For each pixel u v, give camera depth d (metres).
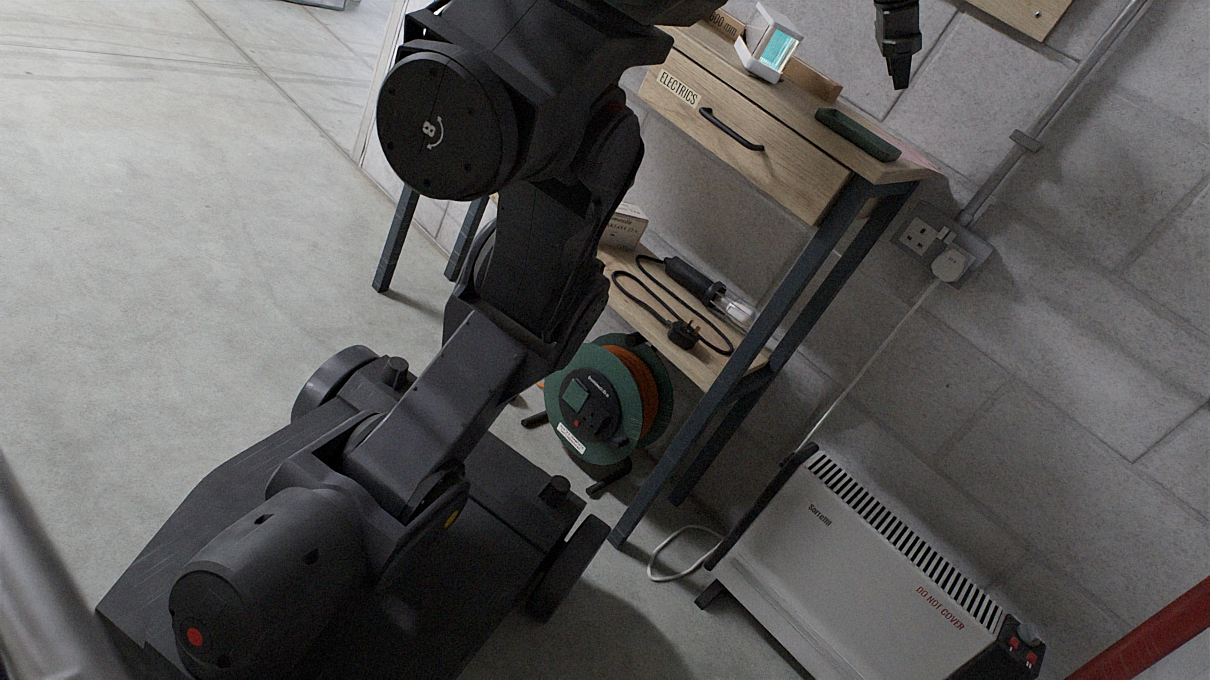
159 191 1.775
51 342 1.322
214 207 1.820
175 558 0.951
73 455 1.179
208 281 1.613
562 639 1.311
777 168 1.147
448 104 0.573
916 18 1.073
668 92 1.233
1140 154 1.133
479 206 1.898
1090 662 0.583
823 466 1.385
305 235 1.894
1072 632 1.328
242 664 0.796
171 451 1.260
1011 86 1.216
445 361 1.051
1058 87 1.178
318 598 0.838
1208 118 1.078
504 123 0.578
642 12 0.622
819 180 1.112
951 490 1.405
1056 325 1.246
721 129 1.149
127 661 0.885
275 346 1.552
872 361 1.377
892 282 1.393
